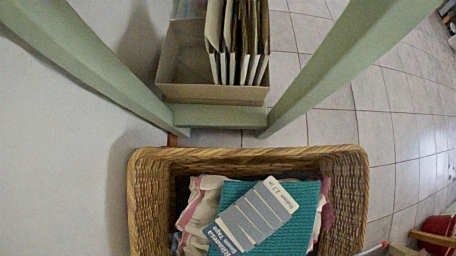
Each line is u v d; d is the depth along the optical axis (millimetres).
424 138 637
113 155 278
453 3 608
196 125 448
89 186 206
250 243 193
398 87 705
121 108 307
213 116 451
